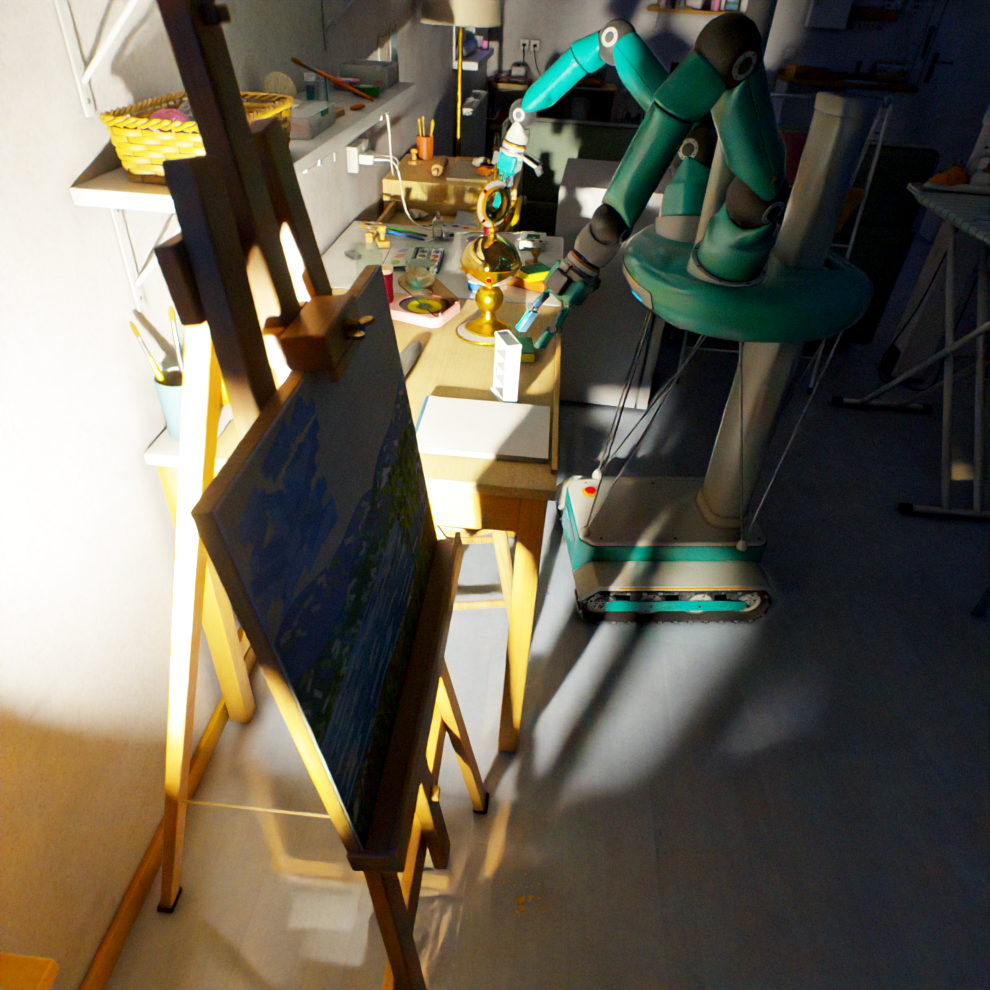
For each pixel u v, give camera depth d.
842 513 2.386
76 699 1.055
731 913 1.333
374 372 0.730
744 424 1.752
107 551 1.099
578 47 1.664
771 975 1.252
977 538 2.312
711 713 1.699
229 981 1.203
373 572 0.702
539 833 1.439
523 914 1.313
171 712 0.901
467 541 1.887
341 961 1.236
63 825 1.052
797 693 1.761
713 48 0.972
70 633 1.026
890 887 1.387
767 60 5.760
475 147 4.509
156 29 1.097
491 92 6.078
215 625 1.413
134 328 1.082
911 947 1.301
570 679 1.761
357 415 0.670
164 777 1.360
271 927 1.274
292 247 0.596
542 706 1.691
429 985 1.213
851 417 2.937
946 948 1.303
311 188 1.878
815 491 2.484
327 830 1.422
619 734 1.639
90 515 1.047
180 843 1.166
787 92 5.575
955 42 5.567
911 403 2.928
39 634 0.958
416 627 0.865
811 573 2.130
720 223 1.341
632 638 1.882
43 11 0.857
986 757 1.639
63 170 0.919
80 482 1.015
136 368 1.131
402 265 1.906
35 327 0.895
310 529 0.548
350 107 1.548
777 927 1.317
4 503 0.870
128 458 1.133
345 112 1.525
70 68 0.914
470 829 1.439
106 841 1.175
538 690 1.729
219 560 0.434
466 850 1.404
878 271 3.231
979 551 2.257
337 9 1.951
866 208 3.115
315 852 1.386
